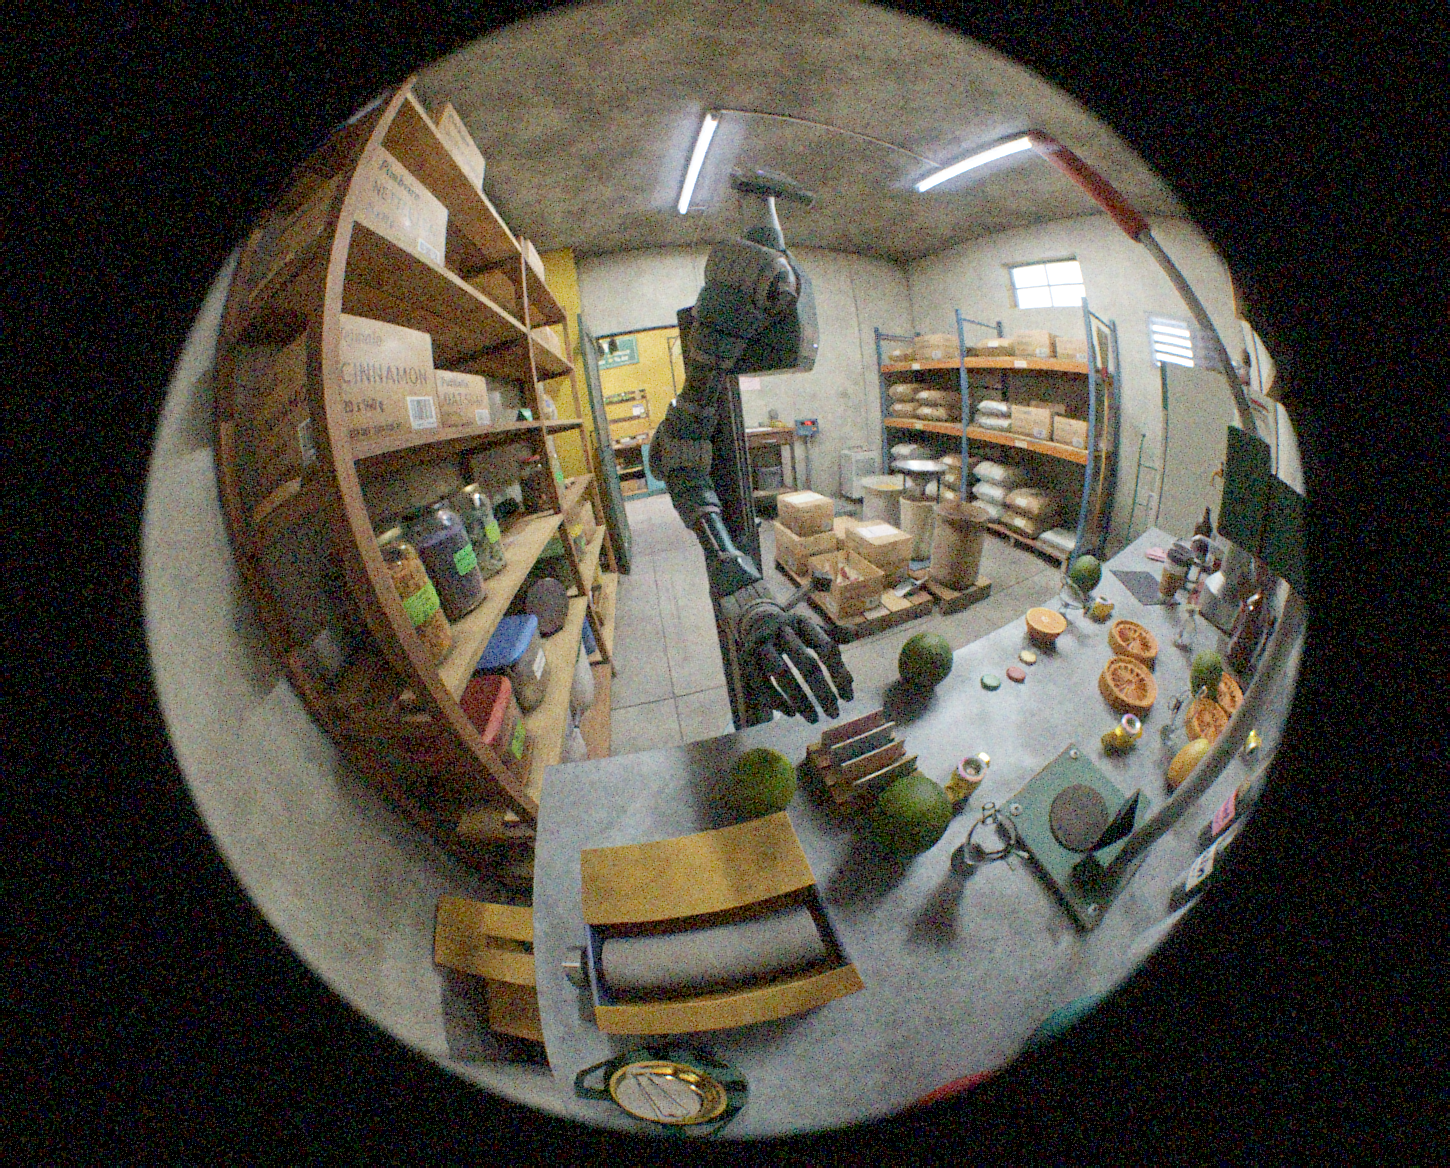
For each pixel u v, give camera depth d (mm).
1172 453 553
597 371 2913
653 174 1380
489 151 646
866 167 1273
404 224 267
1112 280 901
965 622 1728
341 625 486
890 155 1065
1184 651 235
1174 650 253
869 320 3319
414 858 414
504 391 1752
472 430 647
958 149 762
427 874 420
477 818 559
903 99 473
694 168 1312
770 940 140
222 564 149
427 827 494
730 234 2512
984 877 167
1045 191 742
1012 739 287
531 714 893
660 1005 105
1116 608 402
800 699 278
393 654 343
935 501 2133
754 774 276
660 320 2935
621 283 2691
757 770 278
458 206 463
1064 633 403
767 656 307
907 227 2111
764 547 3045
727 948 137
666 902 174
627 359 7068
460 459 1189
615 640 2056
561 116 593
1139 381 1127
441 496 729
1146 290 636
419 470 905
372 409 355
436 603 511
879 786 269
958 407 2983
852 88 491
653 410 7691
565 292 2352
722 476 698
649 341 7038
